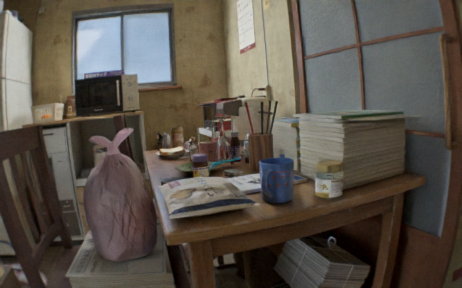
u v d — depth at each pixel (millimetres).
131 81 2010
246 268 1444
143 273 691
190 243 630
